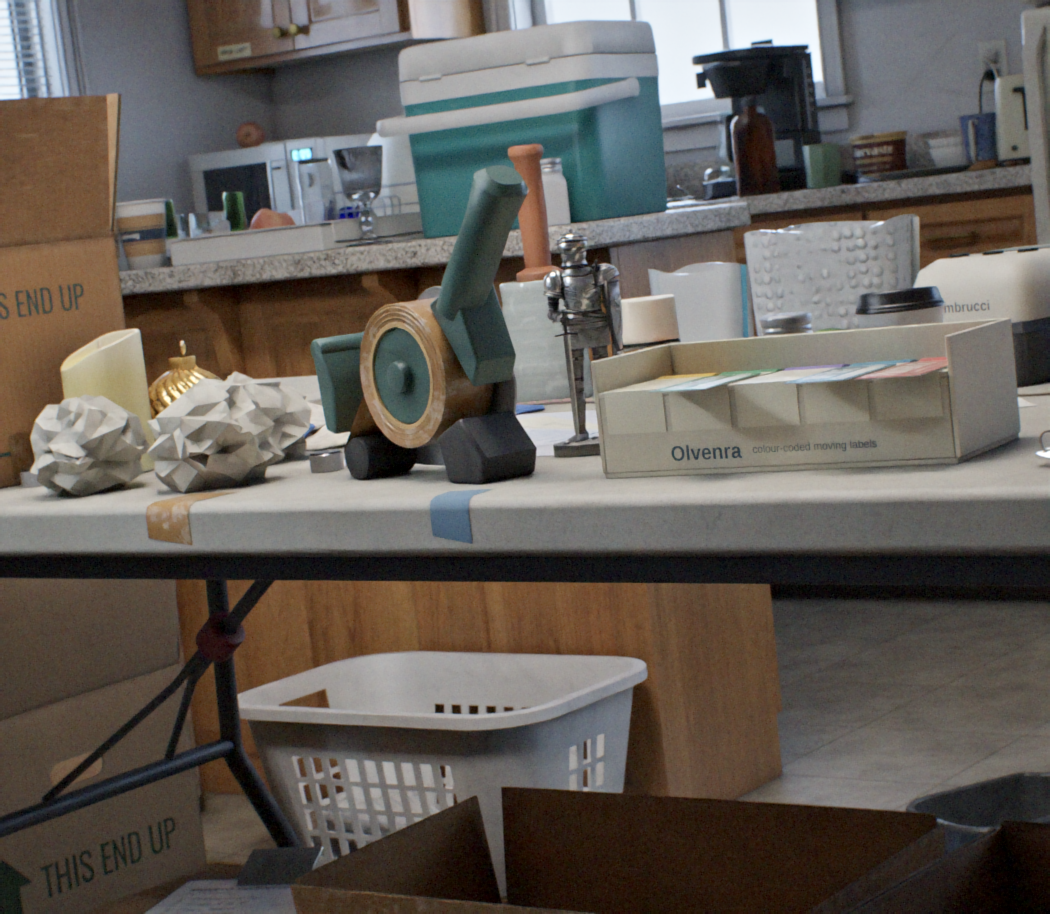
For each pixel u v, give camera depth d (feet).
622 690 10.905
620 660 11.234
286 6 20.229
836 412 5.172
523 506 5.345
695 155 19.257
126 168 20.421
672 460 5.403
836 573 5.115
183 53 21.008
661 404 5.392
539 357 7.769
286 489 6.066
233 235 12.157
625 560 5.450
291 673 12.764
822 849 7.248
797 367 5.512
